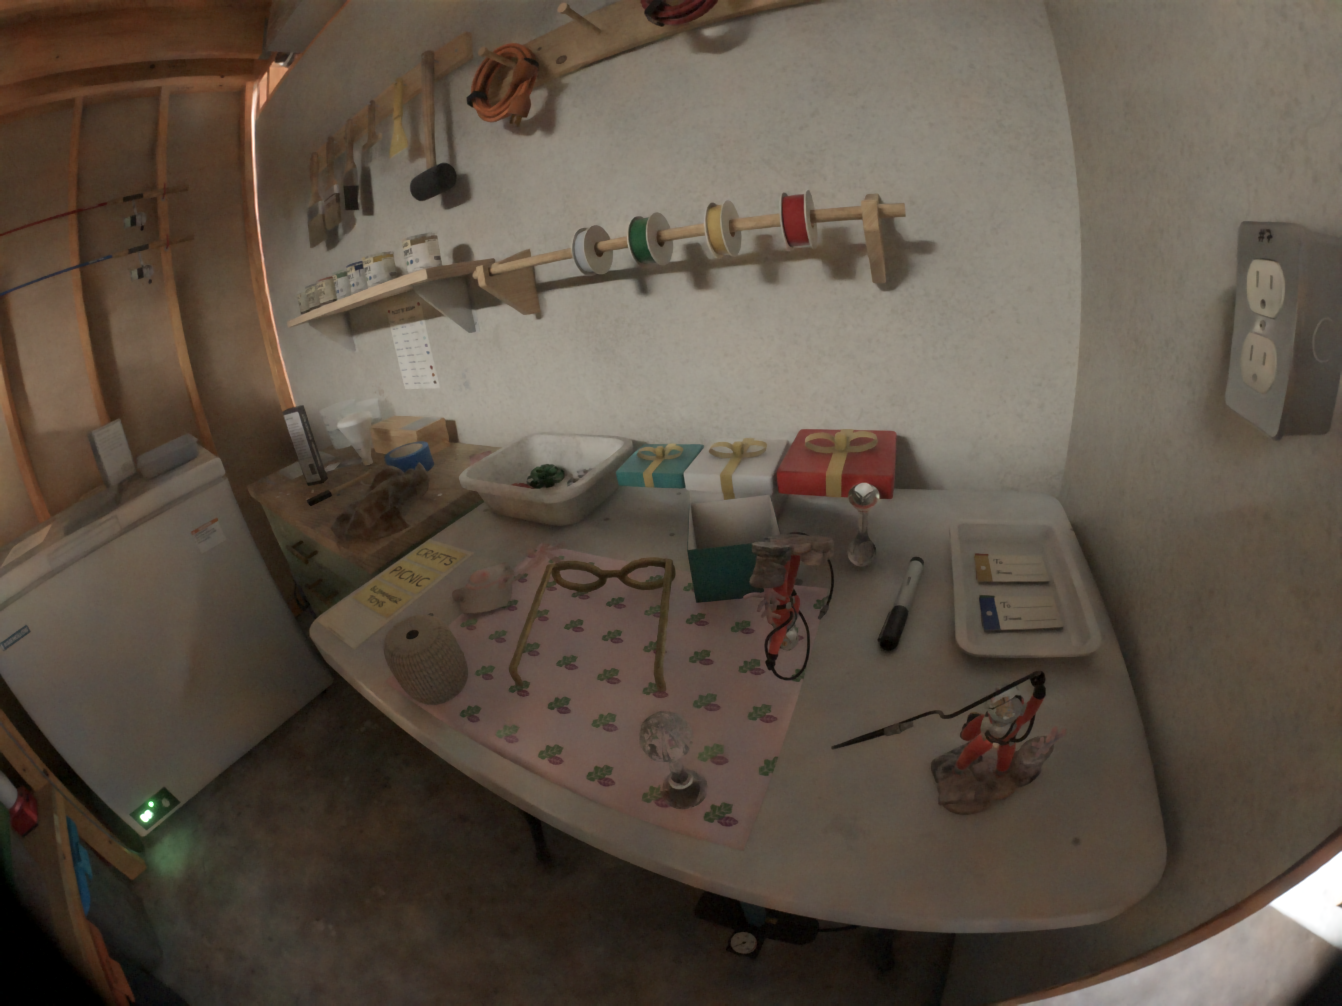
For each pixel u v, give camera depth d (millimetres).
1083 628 322
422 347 1030
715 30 564
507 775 292
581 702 372
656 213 594
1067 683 287
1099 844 147
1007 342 563
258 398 1441
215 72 967
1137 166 293
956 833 203
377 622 475
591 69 653
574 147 713
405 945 402
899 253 586
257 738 791
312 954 282
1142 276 325
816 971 412
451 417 1063
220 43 817
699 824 251
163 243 908
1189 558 233
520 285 796
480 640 454
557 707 366
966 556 484
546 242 795
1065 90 412
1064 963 132
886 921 164
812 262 637
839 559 534
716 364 746
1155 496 305
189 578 733
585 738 333
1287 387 108
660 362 784
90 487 709
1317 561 94
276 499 820
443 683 354
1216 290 206
